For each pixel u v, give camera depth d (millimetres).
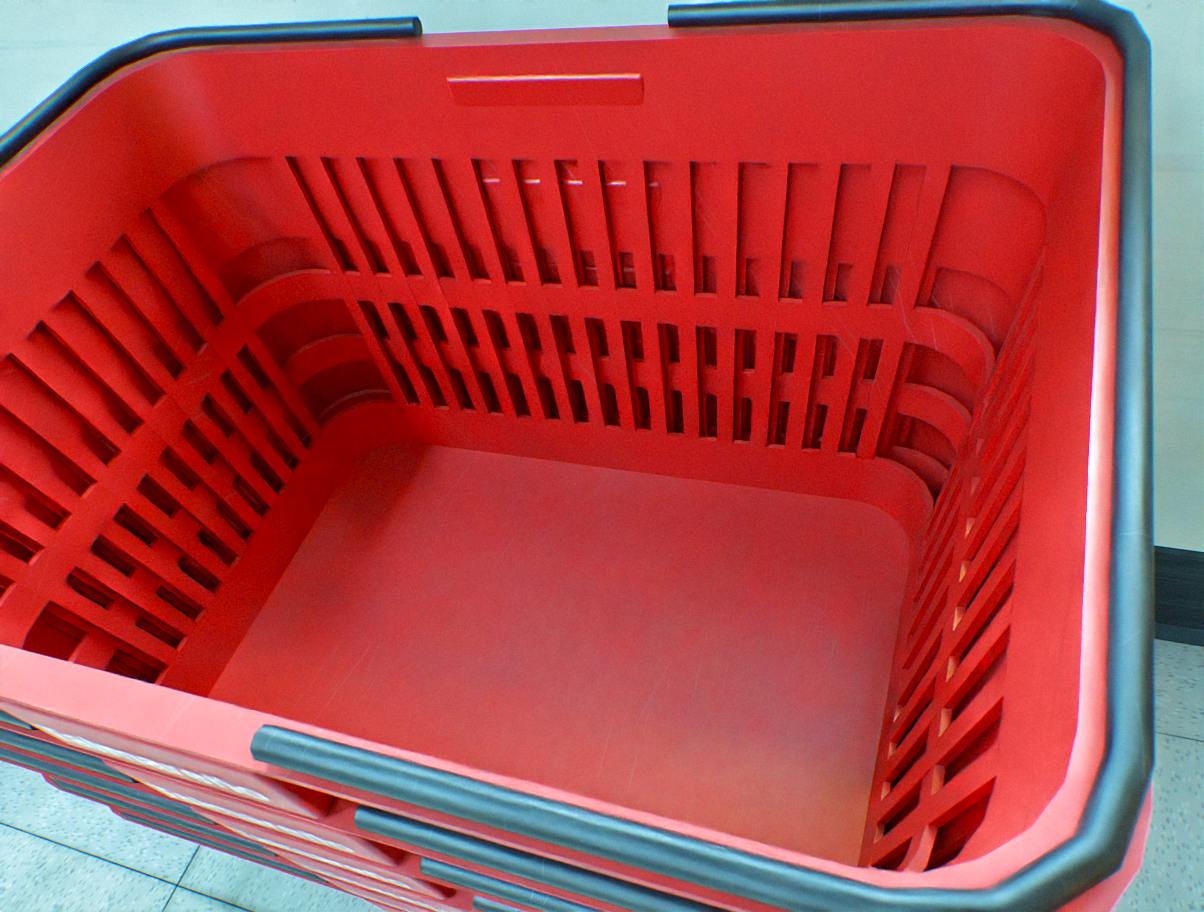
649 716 413
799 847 367
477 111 362
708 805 384
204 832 364
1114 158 233
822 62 306
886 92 306
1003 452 274
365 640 468
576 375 467
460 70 351
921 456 437
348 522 520
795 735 395
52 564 382
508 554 485
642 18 381
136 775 252
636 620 445
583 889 186
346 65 366
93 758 282
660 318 413
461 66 350
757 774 388
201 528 457
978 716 219
